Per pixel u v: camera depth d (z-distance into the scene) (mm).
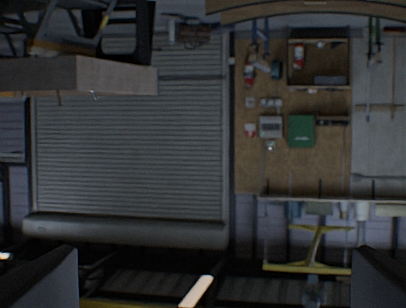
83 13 5735
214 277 7305
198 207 8658
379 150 8054
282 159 8367
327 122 7940
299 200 8131
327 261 8427
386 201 7773
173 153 8682
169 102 8638
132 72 5559
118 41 8744
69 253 94
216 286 7550
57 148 9088
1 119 9404
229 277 8395
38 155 9180
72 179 9078
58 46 4509
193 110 8576
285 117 8313
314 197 8154
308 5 2774
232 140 8506
